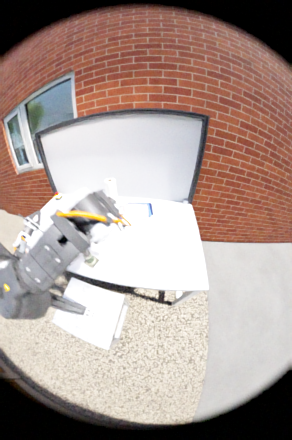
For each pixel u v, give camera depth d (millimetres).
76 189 1169
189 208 1021
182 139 737
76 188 1161
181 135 719
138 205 994
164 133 731
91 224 171
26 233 406
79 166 986
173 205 1052
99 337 496
